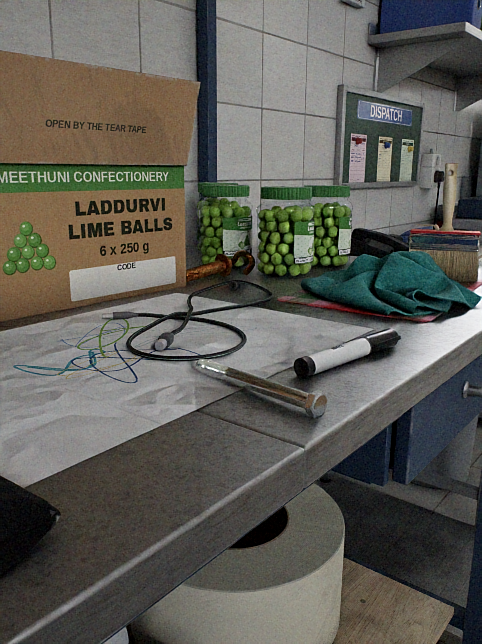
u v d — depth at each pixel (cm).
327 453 38.3
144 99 70.7
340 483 180.2
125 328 62.2
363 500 171.0
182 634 92.2
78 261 70.9
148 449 35.6
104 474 32.6
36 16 96.0
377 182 197.2
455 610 113.2
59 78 61.8
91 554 25.9
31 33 95.8
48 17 97.7
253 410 41.4
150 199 77.5
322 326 63.5
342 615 109.3
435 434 65.4
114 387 45.4
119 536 27.1
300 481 36.1
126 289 77.1
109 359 52.1
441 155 243.7
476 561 106.9
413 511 165.6
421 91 218.3
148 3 113.3
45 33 97.7
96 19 104.9
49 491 30.9
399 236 197.1
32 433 37.4
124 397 43.4
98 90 65.7
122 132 70.4
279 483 34.1
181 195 81.5
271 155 152.1
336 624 103.6
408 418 59.1
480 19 170.7
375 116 189.5
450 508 181.3
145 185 76.5
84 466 33.5
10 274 64.7
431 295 69.2
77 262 70.8
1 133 59.7
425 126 226.0
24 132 61.5
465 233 86.4
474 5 165.2
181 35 121.3
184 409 41.3
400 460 60.6
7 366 50.1
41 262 67.2
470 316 68.7
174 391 44.7
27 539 25.9
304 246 90.6
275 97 149.4
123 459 34.3
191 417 40.2
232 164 140.5
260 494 32.6
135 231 76.6
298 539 100.7
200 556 29.1
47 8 97.3
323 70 164.6
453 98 243.9
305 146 163.7
